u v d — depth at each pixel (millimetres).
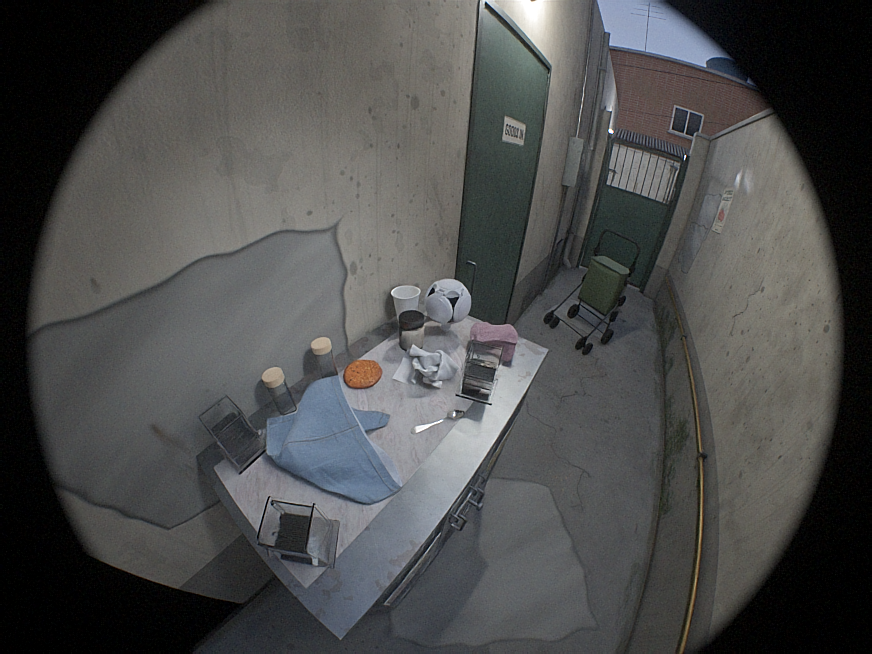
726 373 1097
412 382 716
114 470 310
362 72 447
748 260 1096
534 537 1142
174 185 291
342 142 510
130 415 334
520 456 1517
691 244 2299
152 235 294
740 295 1139
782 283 740
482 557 1072
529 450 1549
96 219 209
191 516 491
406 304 842
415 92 586
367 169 601
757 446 658
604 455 1506
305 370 703
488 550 1098
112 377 294
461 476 523
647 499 1244
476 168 1000
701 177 2229
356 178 588
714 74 3369
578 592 904
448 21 516
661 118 5026
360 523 432
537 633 778
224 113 297
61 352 207
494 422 633
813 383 455
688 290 2110
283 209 479
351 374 705
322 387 643
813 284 523
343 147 519
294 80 355
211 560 569
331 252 628
